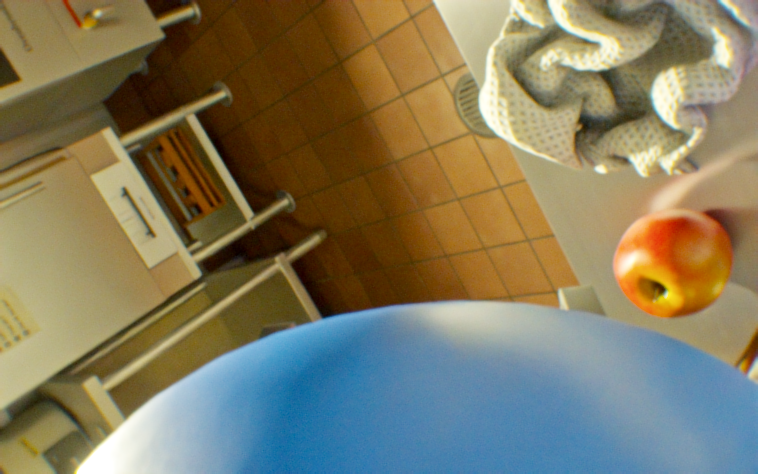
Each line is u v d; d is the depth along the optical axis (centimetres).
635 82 39.2
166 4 235.4
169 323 271.6
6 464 195.6
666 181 42.3
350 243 233.3
